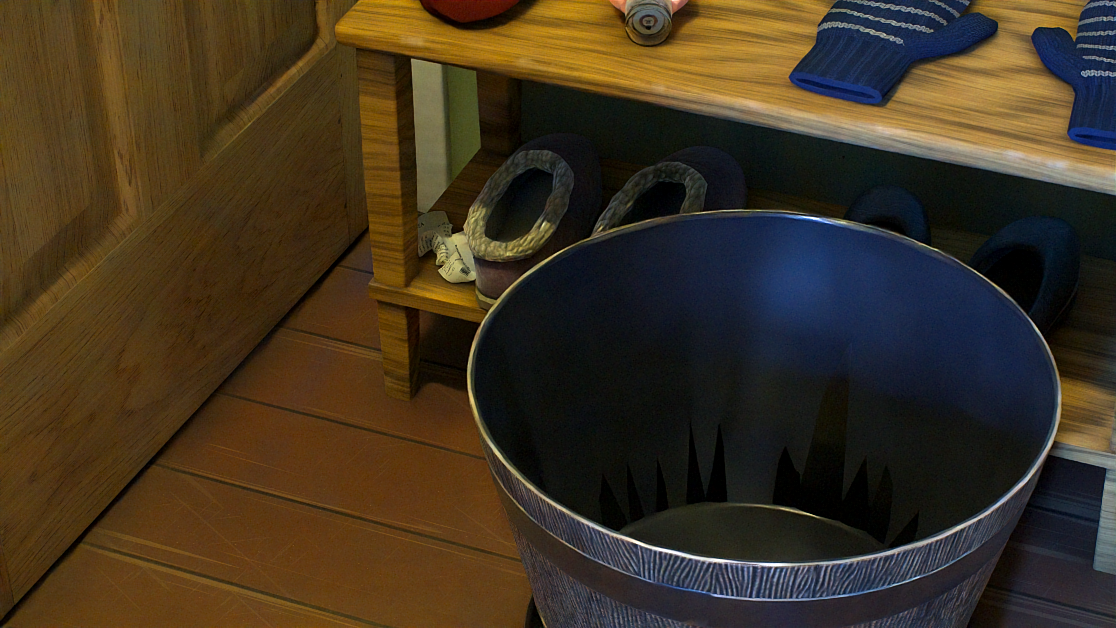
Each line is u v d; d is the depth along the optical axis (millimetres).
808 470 1907
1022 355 1710
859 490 1888
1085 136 1718
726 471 1919
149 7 1866
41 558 1908
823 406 1881
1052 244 1973
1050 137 1730
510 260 1982
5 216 1751
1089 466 2039
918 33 1835
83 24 1797
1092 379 1929
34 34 1730
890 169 2159
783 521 1913
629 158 2267
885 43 1821
